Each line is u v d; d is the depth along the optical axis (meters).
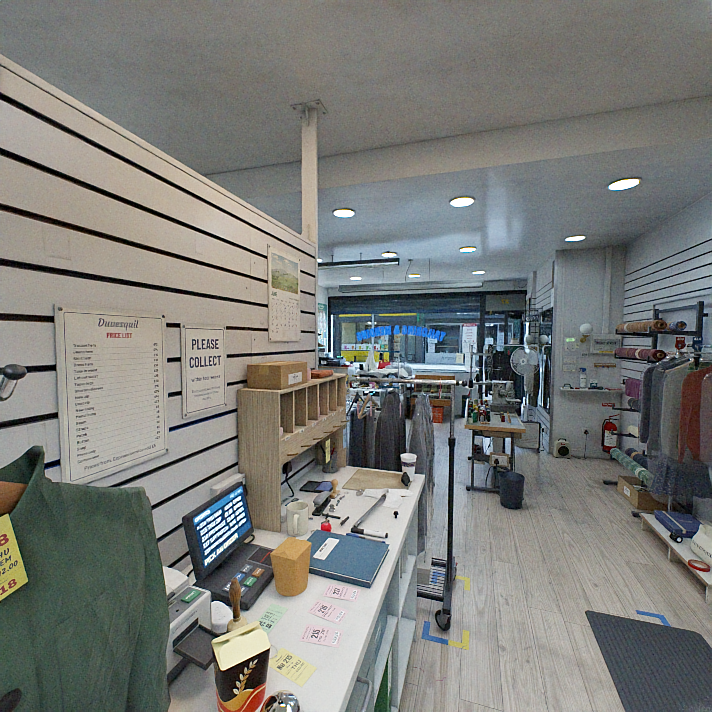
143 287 0.959
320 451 2.032
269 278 1.536
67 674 0.454
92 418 0.832
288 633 0.868
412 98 1.876
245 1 1.340
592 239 4.484
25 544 0.437
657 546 2.844
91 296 0.830
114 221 0.878
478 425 3.759
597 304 4.886
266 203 2.767
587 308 4.923
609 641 1.939
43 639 0.439
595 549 2.800
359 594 1.002
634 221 3.801
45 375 0.744
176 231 1.061
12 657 0.408
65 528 0.480
